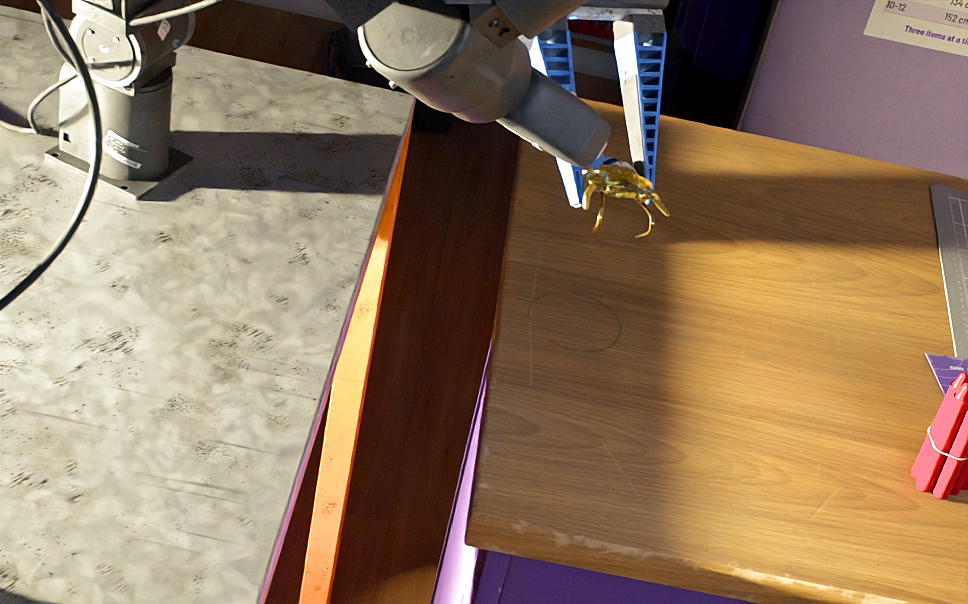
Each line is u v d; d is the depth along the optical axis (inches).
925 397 46.58
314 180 47.51
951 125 97.55
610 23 139.42
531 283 47.62
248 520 34.94
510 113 26.83
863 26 93.94
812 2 93.29
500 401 42.51
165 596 32.62
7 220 42.71
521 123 26.79
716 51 123.71
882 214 55.64
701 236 51.92
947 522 41.86
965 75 95.32
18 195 43.81
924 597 39.20
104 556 33.22
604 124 27.39
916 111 97.17
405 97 53.10
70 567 32.79
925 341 49.17
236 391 38.56
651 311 47.61
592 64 138.20
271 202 46.02
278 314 41.52
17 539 33.15
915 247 54.10
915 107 97.00
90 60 42.49
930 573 40.01
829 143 99.18
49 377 37.66
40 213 43.29
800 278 50.90
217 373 39.00
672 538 39.23
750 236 52.55
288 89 51.99
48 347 38.58
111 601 32.23
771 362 46.56
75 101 44.61
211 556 33.82
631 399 43.71
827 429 44.31
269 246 44.10
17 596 31.87
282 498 35.73
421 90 24.57
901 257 53.33
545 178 53.15
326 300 42.47
